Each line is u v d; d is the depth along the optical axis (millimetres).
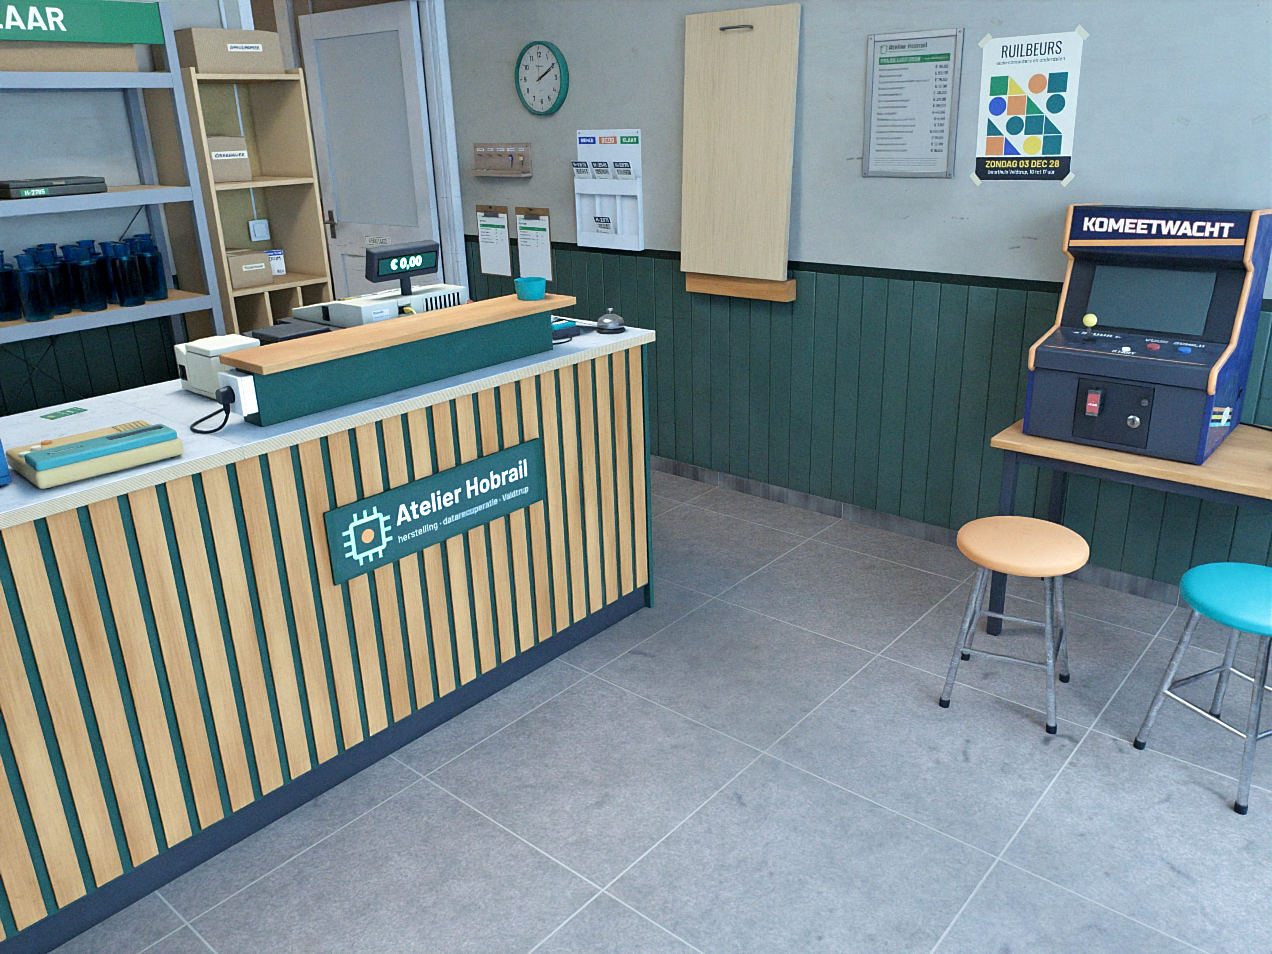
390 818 2294
